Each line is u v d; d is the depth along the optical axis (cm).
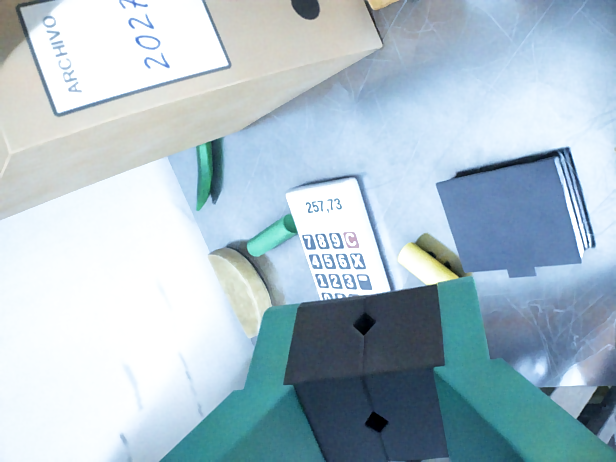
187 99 36.7
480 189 44.9
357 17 46.9
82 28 32.4
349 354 6.6
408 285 58.0
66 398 72.5
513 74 40.5
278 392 6.4
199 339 85.7
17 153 29.5
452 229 48.7
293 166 64.2
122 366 78.0
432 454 7.0
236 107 49.3
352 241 58.7
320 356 6.7
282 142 64.0
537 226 42.2
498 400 5.3
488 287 50.3
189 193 84.6
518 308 48.6
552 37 37.0
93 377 75.3
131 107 33.8
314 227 62.4
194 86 36.6
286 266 73.0
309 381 6.4
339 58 45.5
